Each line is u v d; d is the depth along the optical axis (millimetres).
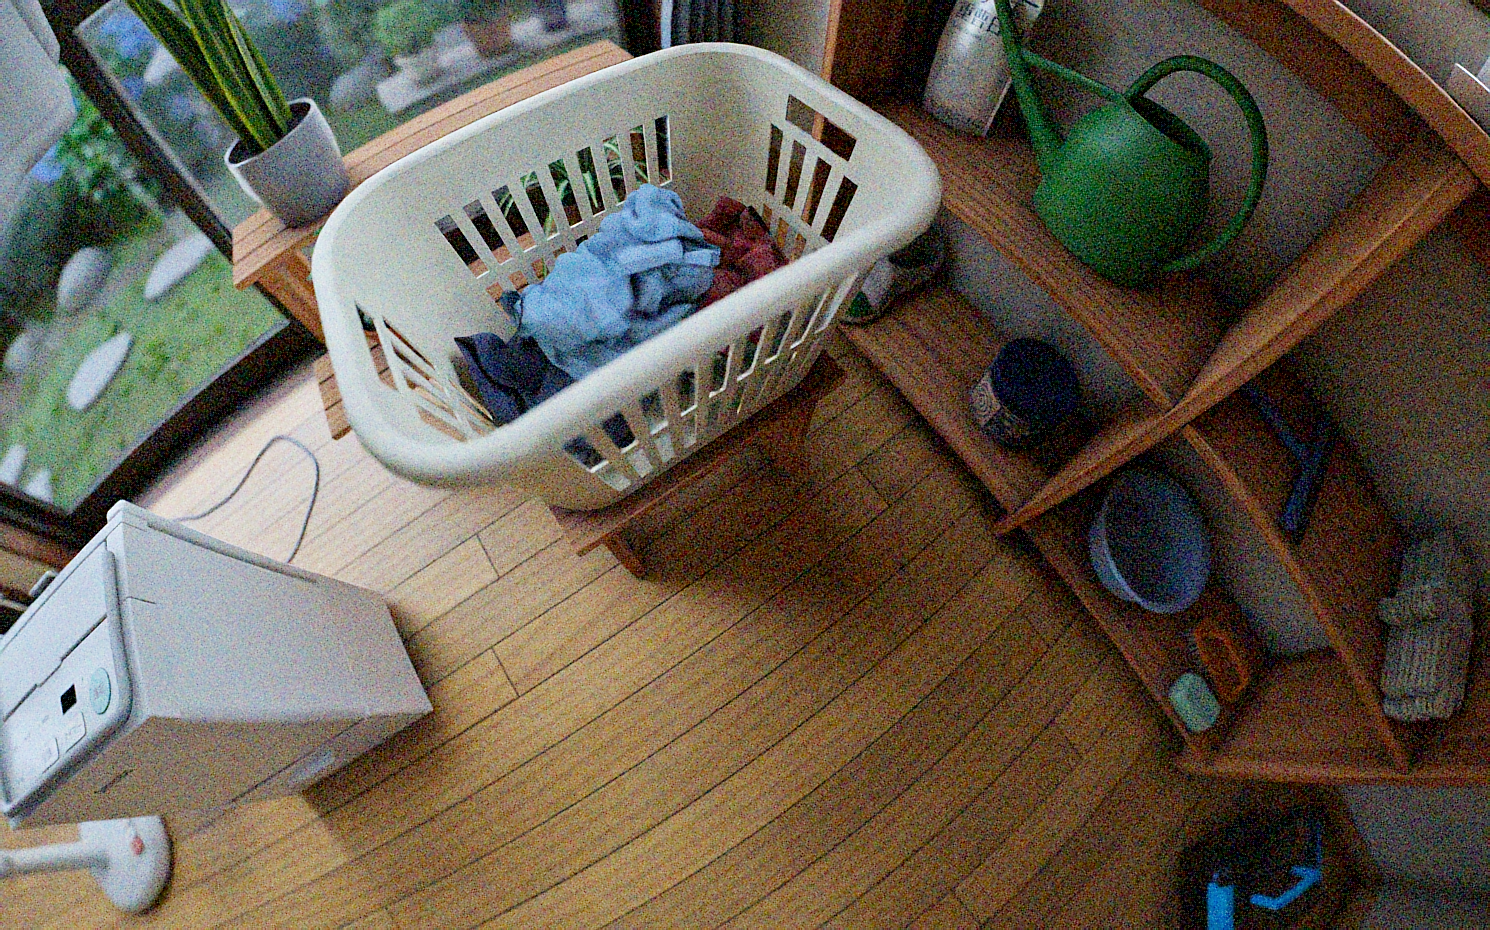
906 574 787
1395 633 294
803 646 742
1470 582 247
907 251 911
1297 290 301
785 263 512
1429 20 132
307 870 547
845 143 669
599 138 454
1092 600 675
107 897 414
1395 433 338
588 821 629
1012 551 799
